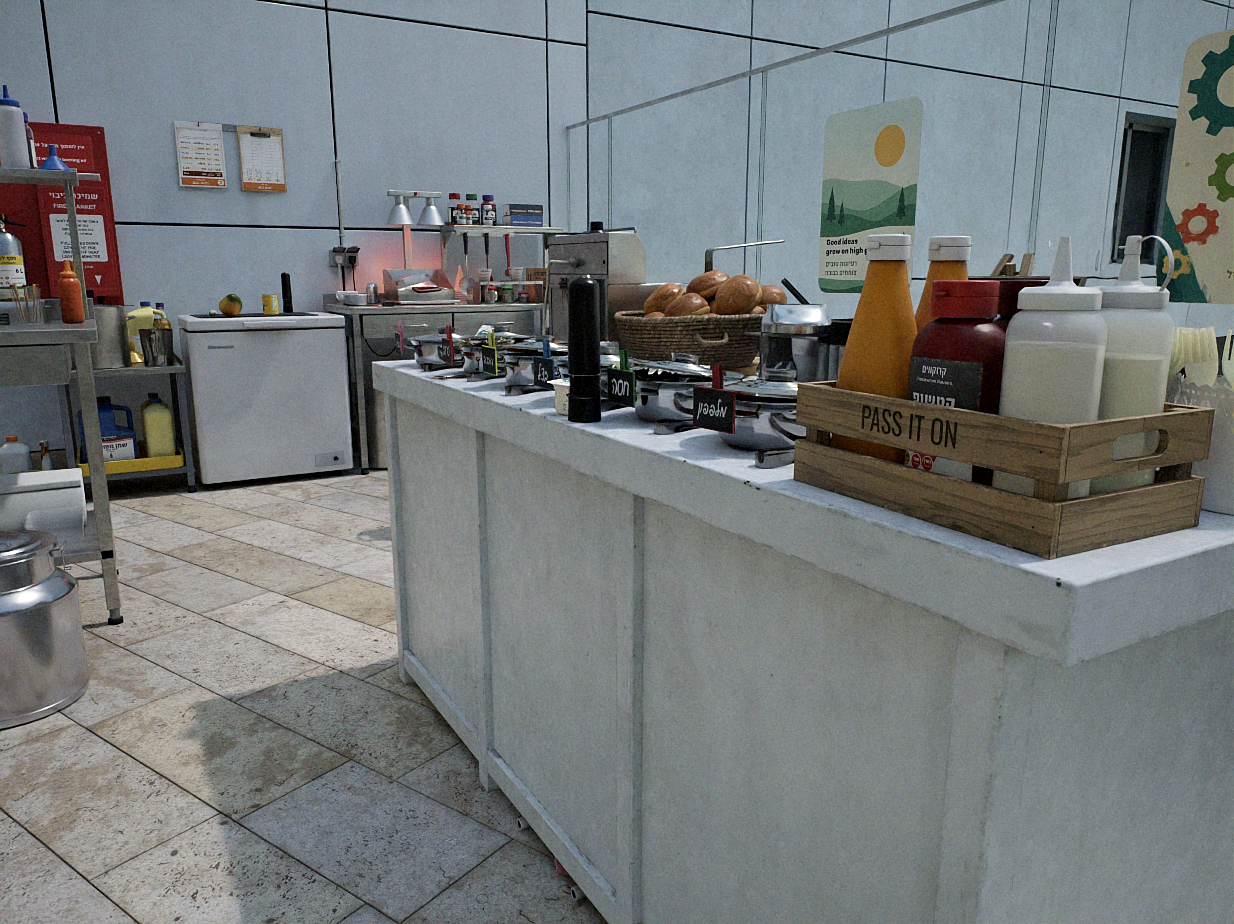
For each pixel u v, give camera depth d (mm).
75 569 3233
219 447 4358
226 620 2758
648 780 1279
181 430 4755
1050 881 847
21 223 4299
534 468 1508
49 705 2158
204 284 4762
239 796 1832
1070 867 861
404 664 2314
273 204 4859
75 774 1913
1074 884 871
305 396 4517
